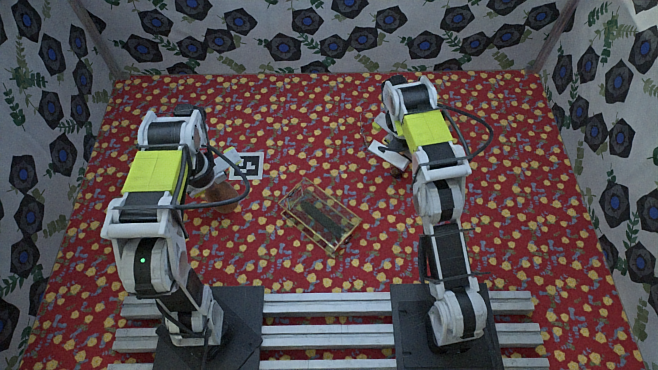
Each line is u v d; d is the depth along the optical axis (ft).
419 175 2.381
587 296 3.117
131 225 1.780
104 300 3.131
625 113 3.016
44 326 3.043
